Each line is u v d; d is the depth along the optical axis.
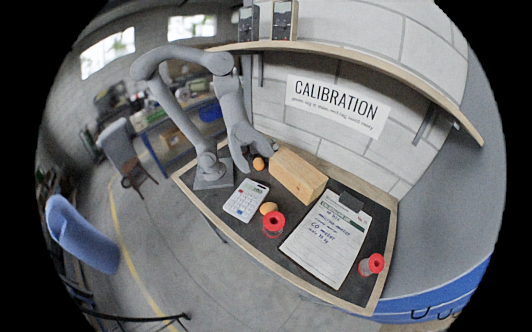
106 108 1.665
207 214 0.438
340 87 0.425
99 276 0.488
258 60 0.524
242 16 0.308
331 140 0.585
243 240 0.388
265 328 0.674
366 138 0.479
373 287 0.267
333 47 0.201
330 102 0.483
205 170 0.514
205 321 0.655
